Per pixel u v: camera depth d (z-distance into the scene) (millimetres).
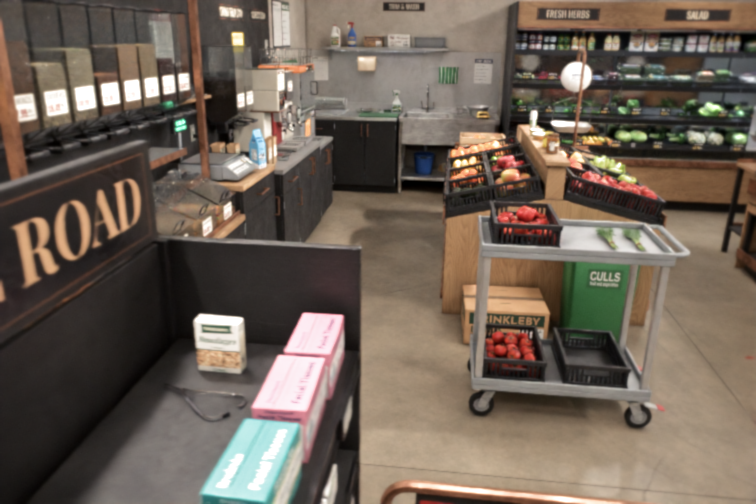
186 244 1012
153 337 1003
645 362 2847
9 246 667
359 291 1001
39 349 719
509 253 2743
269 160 4511
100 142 3222
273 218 4513
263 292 1023
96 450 777
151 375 950
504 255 2748
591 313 3716
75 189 780
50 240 736
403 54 7481
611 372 2916
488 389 2976
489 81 7456
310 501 697
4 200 656
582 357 3215
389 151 7186
